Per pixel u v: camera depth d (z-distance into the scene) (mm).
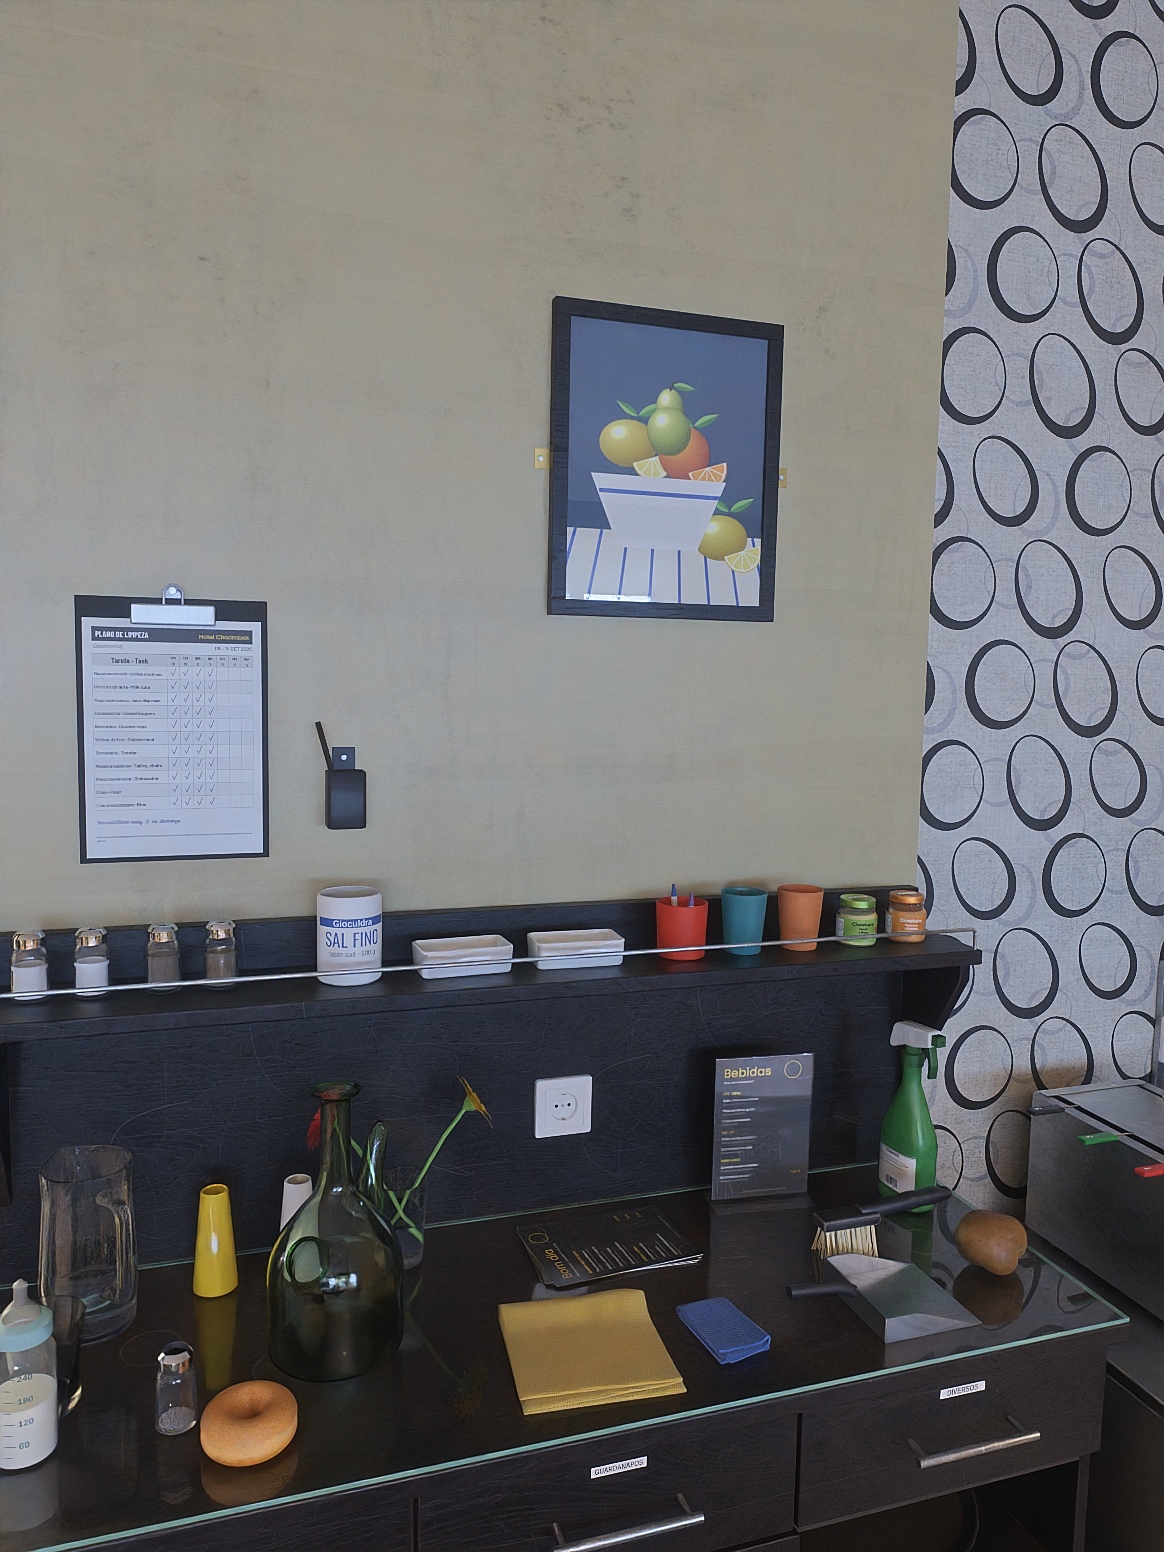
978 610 1790
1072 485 1825
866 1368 1271
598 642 1591
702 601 1623
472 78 1460
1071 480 1823
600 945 1488
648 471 1577
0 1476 1077
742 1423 1203
